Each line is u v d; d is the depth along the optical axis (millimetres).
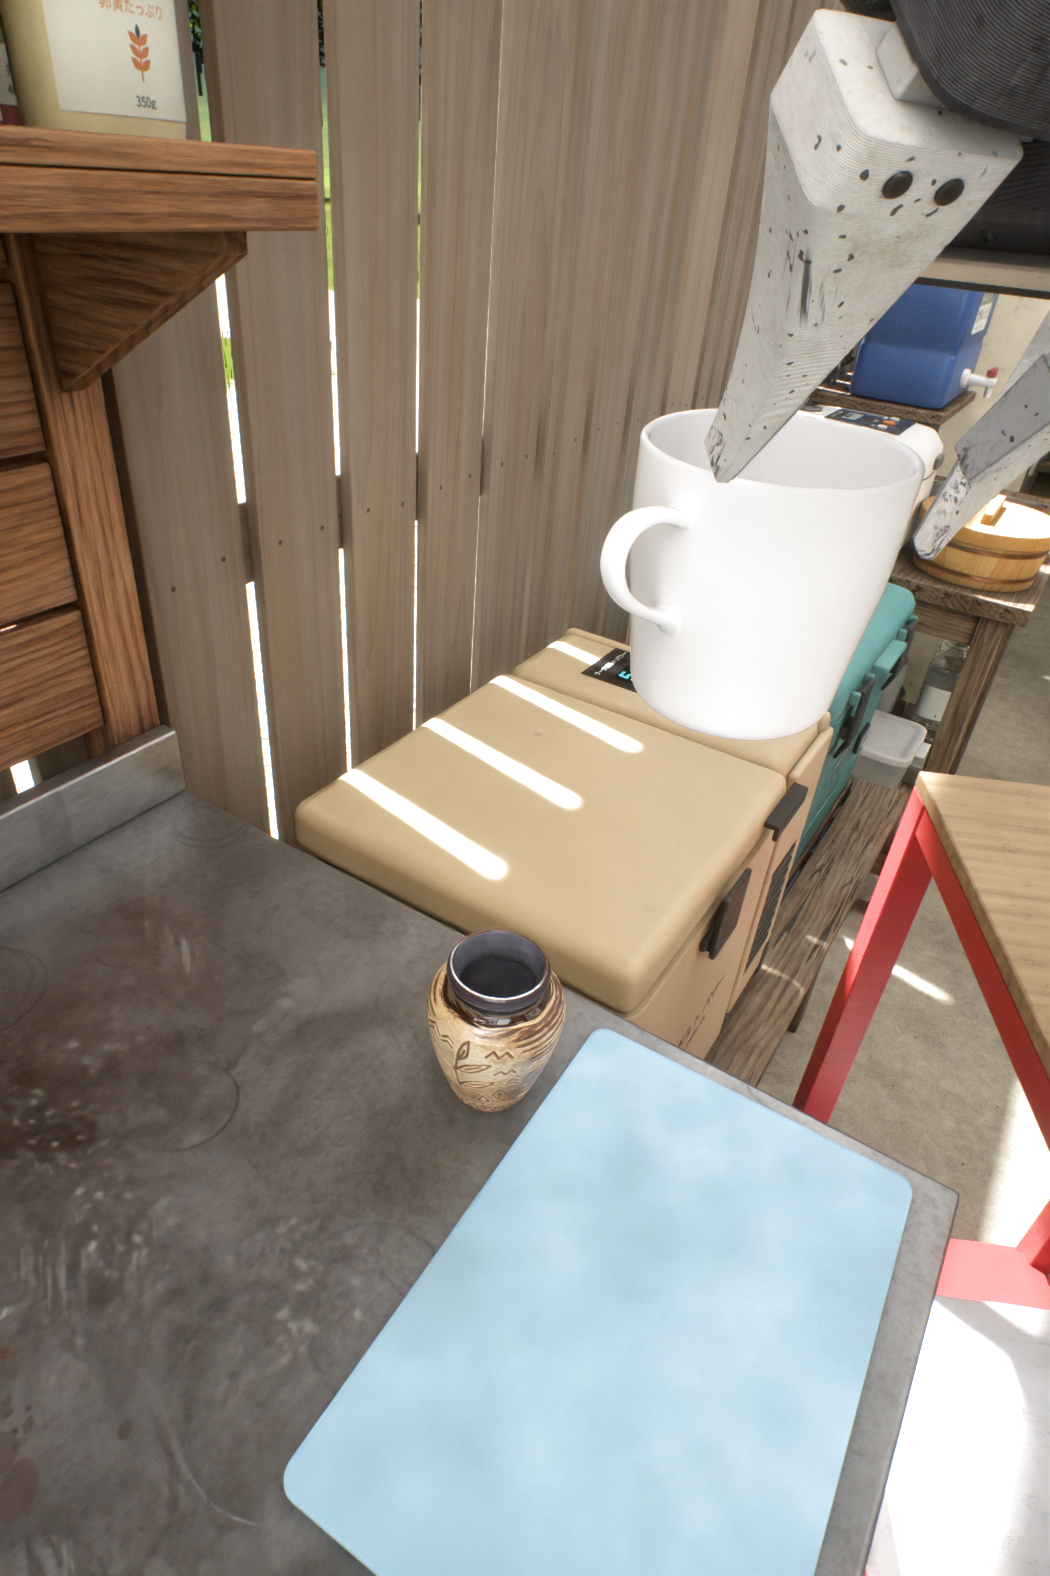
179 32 624
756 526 255
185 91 642
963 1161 1523
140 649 716
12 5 380
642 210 1213
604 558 258
